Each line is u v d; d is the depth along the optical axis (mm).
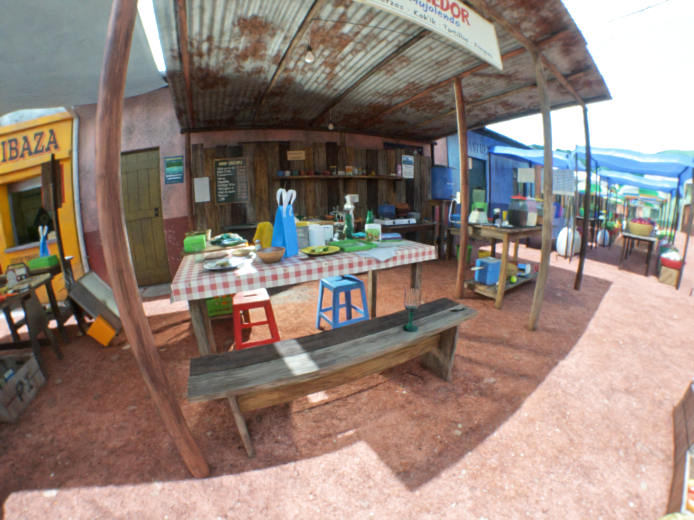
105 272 2974
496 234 2282
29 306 1118
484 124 3433
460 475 806
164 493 691
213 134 3290
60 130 2164
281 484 842
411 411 1248
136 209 3095
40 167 2131
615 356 1218
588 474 575
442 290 2966
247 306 1676
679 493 294
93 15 649
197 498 710
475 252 4793
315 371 989
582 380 1130
